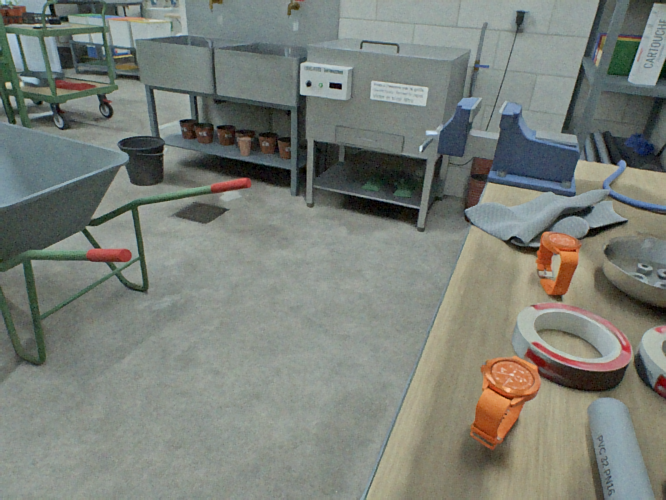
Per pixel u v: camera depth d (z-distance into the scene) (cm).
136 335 185.2
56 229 169.2
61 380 162.9
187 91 311.1
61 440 142.1
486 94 292.2
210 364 173.4
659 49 174.0
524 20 263.1
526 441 39.9
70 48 671.9
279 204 301.9
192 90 305.1
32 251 142.5
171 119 468.5
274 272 230.7
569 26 260.7
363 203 310.1
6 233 150.2
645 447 39.9
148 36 584.9
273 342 185.7
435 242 267.0
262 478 134.6
